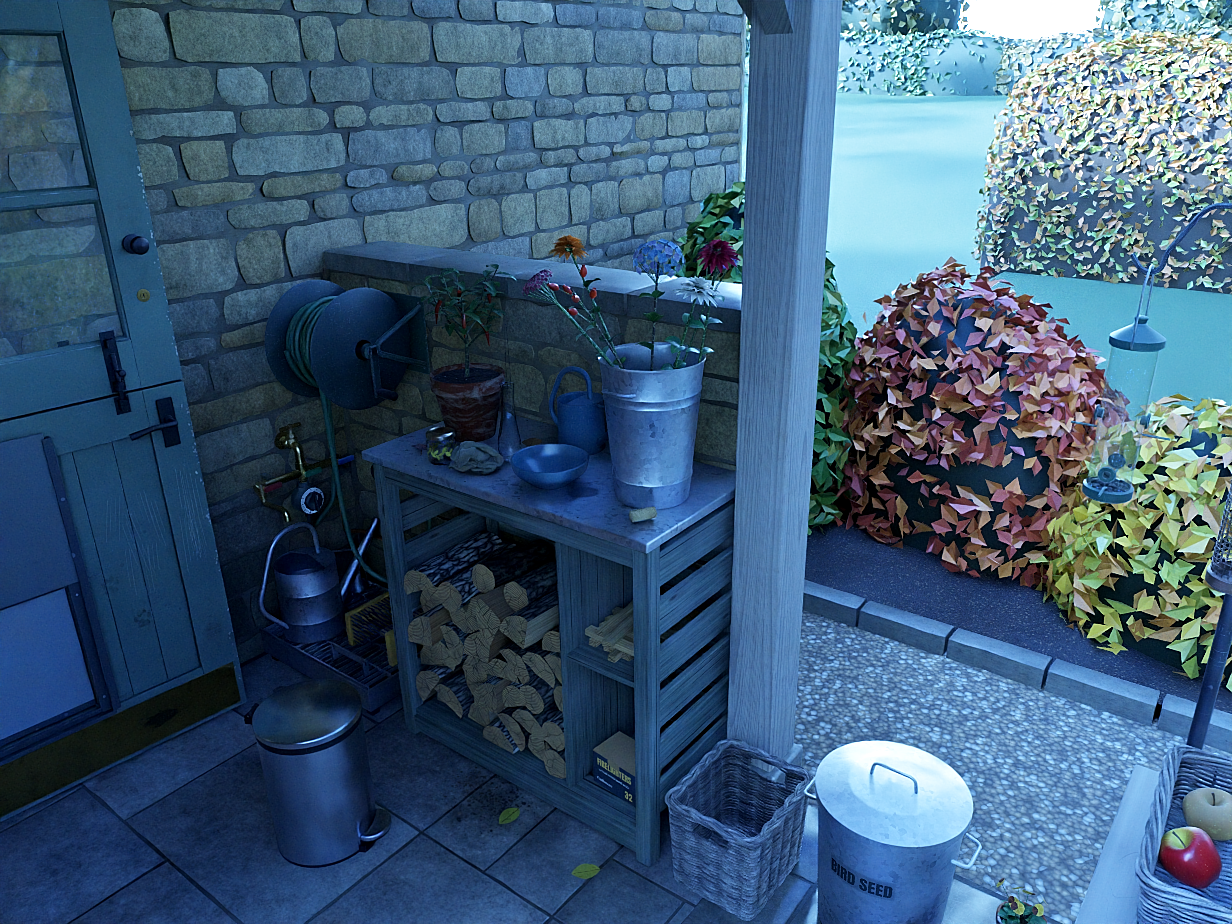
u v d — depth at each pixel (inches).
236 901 87.66
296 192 115.10
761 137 72.80
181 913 86.50
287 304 107.43
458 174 134.91
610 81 156.51
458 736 105.00
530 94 143.04
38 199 86.02
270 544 115.01
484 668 102.43
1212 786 48.94
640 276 98.91
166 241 104.07
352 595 131.57
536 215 149.88
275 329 106.91
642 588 79.22
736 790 94.05
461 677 106.72
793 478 82.40
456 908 86.43
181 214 104.70
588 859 91.59
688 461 81.86
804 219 73.48
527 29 139.67
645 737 84.88
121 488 98.04
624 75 159.06
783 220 73.84
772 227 74.60
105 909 87.09
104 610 99.84
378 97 121.73
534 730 98.07
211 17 102.27
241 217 110.00
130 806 99.60
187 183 104.53
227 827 96.49
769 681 89.51
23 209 85.67
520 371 104.95
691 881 87.00
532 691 95.98
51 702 98.48
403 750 107.17
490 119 137.89
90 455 94.96
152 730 106.82
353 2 115.49
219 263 109.00
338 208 120.26
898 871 75.14
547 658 94.85
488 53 134.48
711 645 97.98
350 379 106.28
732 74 184.95
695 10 171.48
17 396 88.49
